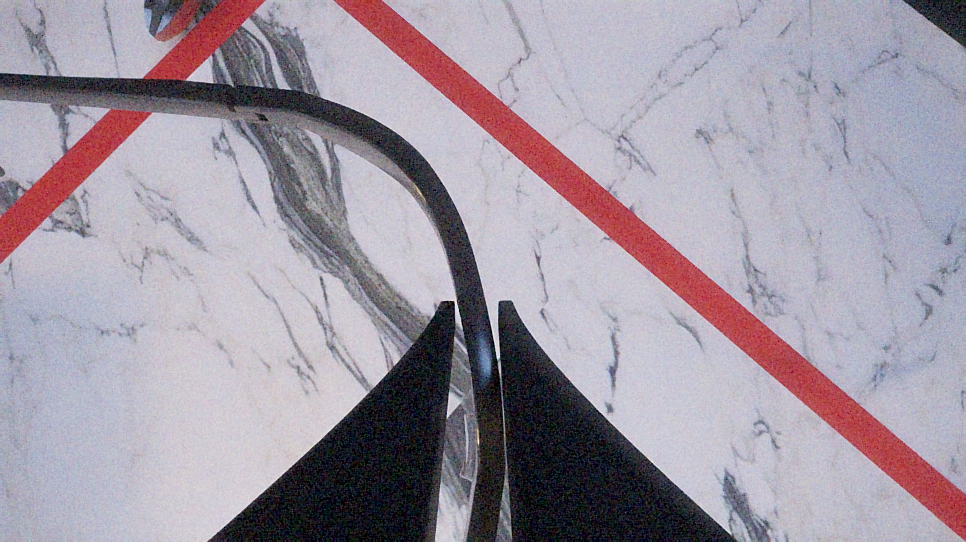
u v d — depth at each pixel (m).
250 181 0.306
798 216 0.306
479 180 0.307
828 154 0.311
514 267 0.301
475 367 0.116
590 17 0.321
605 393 0.292
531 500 0.067
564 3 0.322
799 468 0.288
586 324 0.297
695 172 0.309
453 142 0.310
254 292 0.297
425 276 0.299
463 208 0.305
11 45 0.315
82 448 0.285
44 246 0.299
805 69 0.318
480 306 0.119
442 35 0.318
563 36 0.319
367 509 0.065
